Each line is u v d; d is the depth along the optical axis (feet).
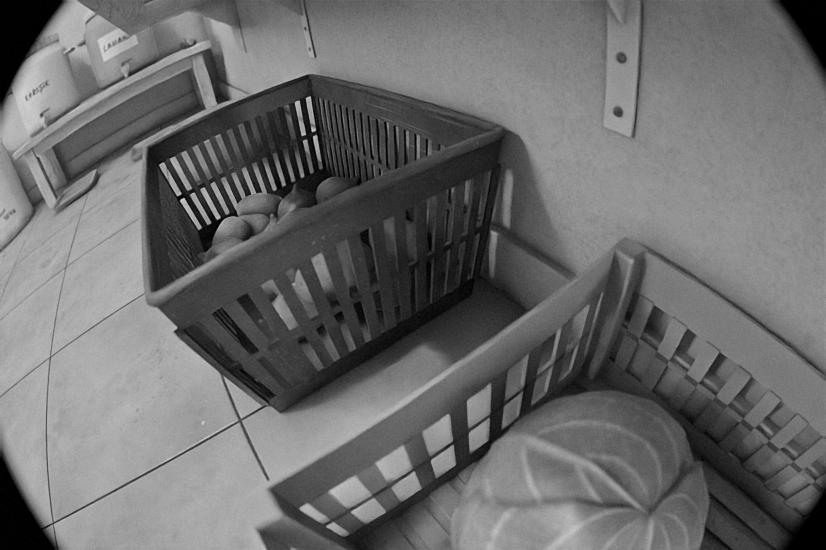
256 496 0.541
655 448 0.554
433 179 1.033
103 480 1.026
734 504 0.755
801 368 0.548
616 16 0.610
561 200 1.090
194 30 4.331
